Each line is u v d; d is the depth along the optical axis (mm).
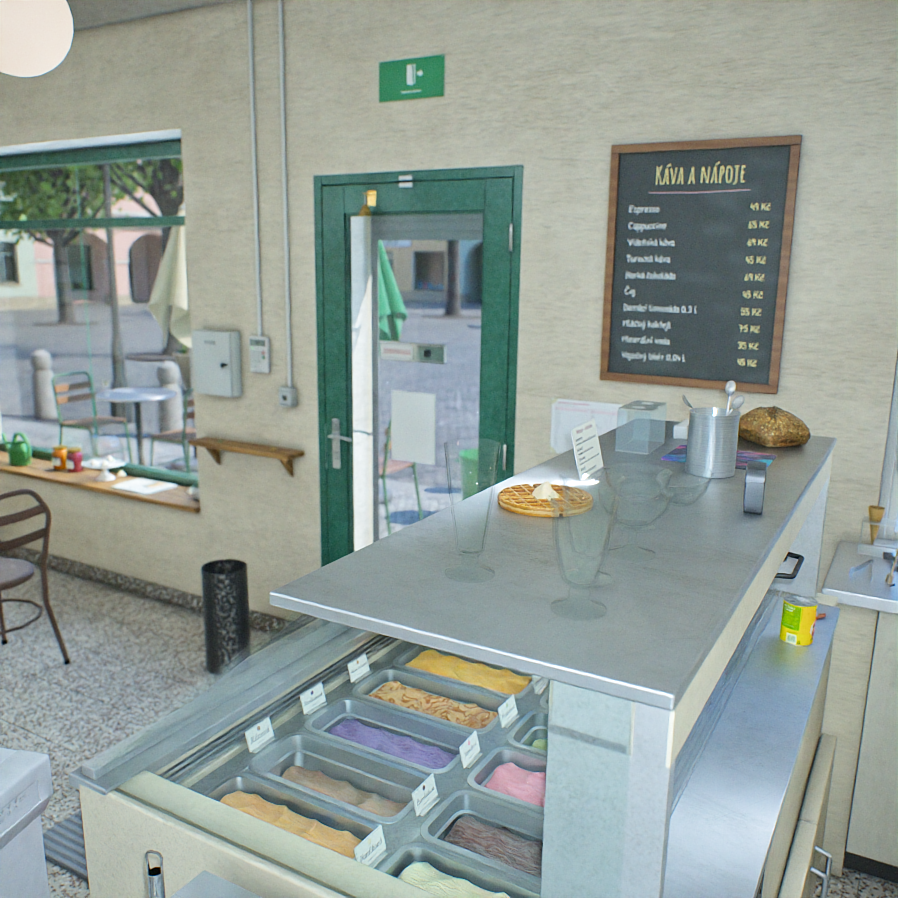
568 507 1492
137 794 1409
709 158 2781
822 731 2493
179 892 1217
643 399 3053
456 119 3213
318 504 3905
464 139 3212
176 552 4453
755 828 1344
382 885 1210
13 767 1556
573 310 3122
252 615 4247
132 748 1502
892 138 2523
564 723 968
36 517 5016
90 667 3812
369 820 1514
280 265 3760
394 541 1347
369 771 1704
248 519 4146
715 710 1707
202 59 3766
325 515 3899
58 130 4313
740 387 2859
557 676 935
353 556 1275
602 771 955
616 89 2898
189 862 1331
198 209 3939
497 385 3337
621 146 2907
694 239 2853
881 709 2385
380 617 1055
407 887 1207
